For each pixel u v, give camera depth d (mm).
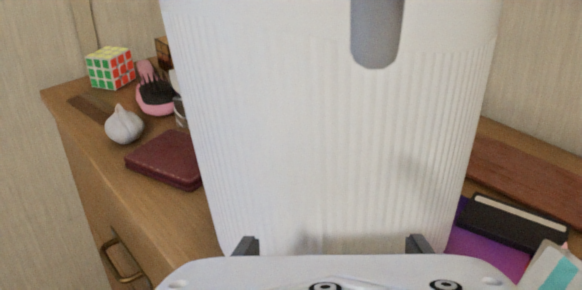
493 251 419
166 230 471
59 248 1003
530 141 588
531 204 465
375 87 267
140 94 715
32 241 955
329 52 254
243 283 120
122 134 601
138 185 541
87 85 814
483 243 429
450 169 335
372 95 269
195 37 287
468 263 128
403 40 253
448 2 249
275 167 308
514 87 611
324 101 272
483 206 460
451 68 277
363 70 260
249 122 297
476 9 265
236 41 267
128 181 549
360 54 64
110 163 586
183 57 312
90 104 735
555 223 435
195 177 525
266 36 257
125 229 625
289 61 261
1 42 773
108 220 720
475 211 452
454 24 260
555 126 580
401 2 56
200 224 477
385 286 115
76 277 1060
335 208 318
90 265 1072
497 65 620
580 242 422
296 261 135
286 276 123
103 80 784
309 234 335
